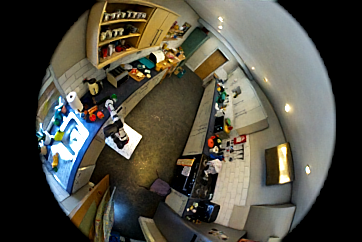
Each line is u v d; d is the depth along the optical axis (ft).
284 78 1.114
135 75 4.134
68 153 1.082
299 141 1.099
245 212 2.301
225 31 3.333
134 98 4.873
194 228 2.082
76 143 1.712
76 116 1.697
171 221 2.899
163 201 4.985
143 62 4.834
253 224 1.321
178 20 3.584
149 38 2.537
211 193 4.629
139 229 2.747
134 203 3.848
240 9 0.505
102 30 0.811
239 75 9.216
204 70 14.678
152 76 4.974
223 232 1.641
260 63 2.393
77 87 1.443
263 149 3.882
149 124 6.907
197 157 5.683
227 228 2.001
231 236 1.217
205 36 7.218
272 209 1.099
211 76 14.013
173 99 9.502
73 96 1.220
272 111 4.419
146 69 4.836
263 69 2.511
